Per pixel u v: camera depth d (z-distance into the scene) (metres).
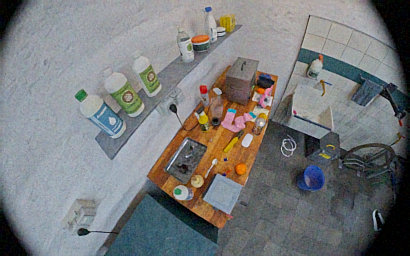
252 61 0.952
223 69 1.455
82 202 0.444
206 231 0.611
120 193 0.689
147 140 0.782
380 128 0.655
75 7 0.180
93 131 0.456
